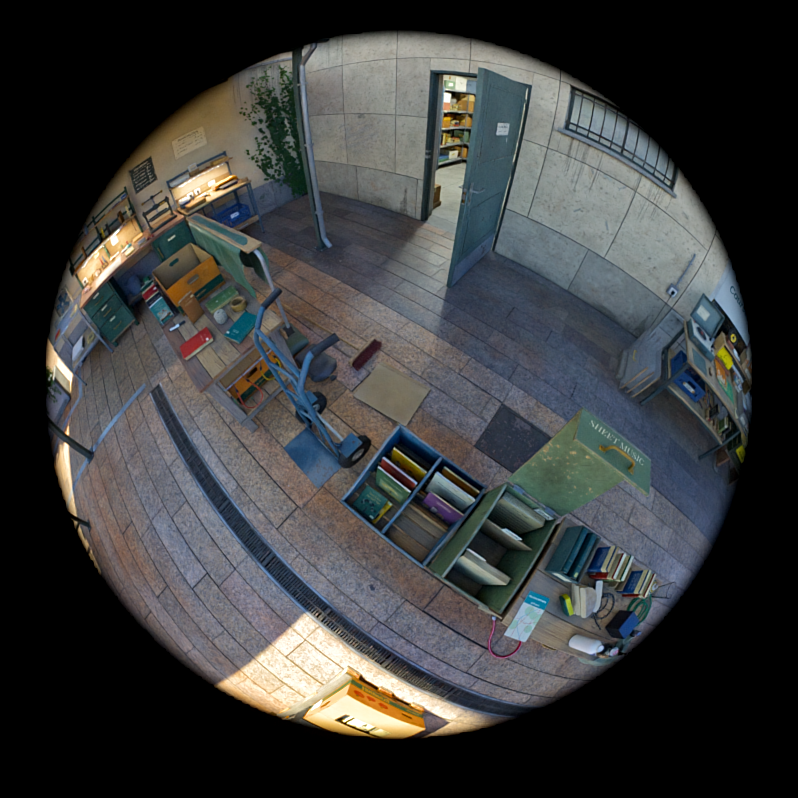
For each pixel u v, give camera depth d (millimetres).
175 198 2412
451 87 3387
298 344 2221
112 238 1879
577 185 1907
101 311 1923
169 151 1811
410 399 2047
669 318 2034
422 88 1933
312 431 1860
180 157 2030
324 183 4004
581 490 821
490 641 1184
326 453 1838
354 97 2389
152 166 1753
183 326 1474
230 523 1548
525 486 994
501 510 1125
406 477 1310
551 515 965
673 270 1707
